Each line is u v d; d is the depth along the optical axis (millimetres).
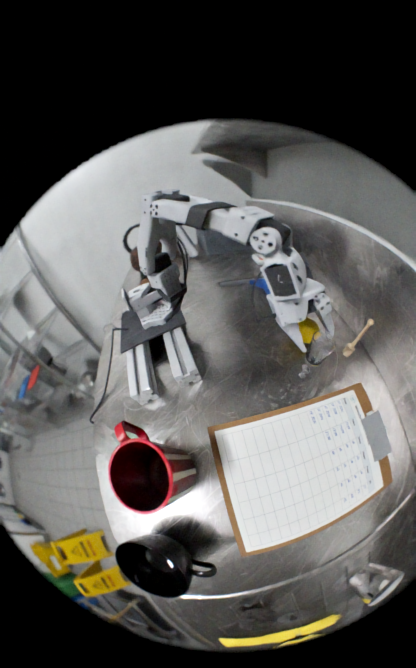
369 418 233
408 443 206
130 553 125
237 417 263
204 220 101
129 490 147
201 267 493
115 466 144
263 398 274
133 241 531
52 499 757
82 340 914
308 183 178
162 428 259
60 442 1084
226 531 184
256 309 370
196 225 106
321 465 216
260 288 412
